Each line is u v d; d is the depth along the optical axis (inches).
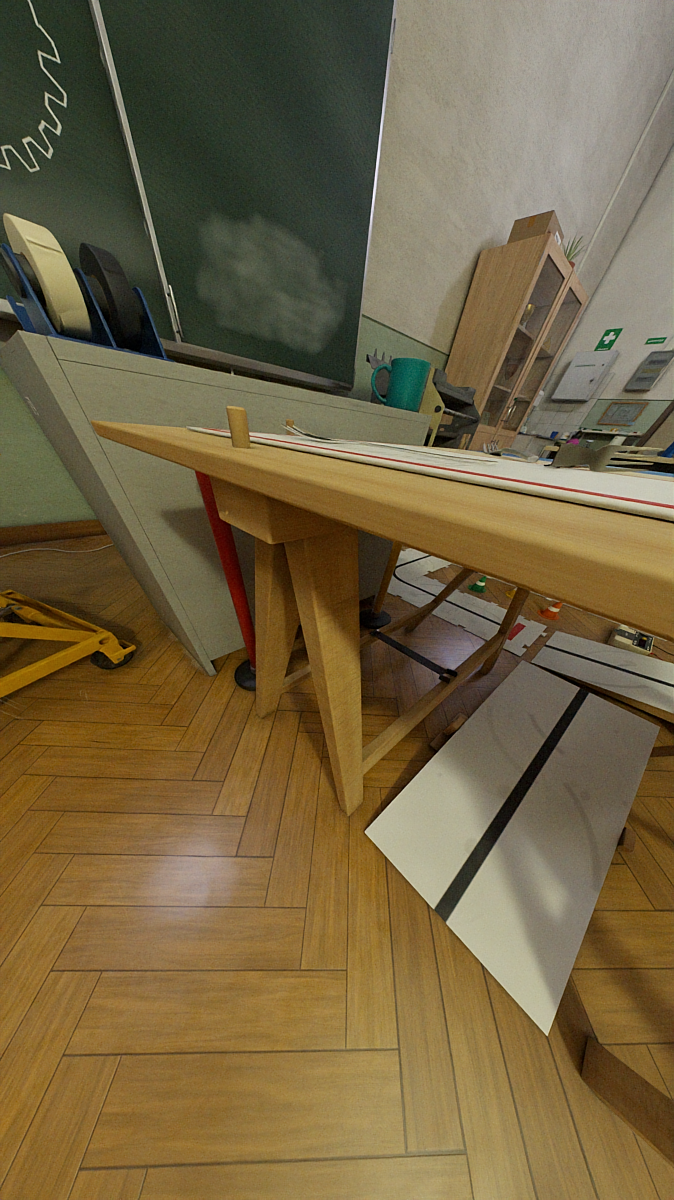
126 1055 11.38
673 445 65.84
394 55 40.74
